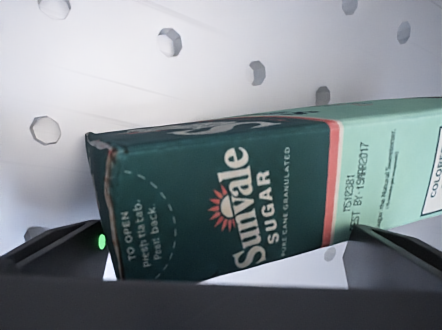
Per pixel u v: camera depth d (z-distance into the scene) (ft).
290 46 0.533
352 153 0.272
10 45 0.389
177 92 0.485
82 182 0.474
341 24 0.557
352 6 0.567
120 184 0.203
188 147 0.215
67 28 0.406
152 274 0.235
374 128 0.273
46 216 0.470
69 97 0.431
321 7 0.532
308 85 0.571
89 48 0.422
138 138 0.231
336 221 0.291
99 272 0.323
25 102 0.414
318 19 0.537
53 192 0.463
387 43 0.609
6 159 0.426
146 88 0.466
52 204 0.468
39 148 0.437
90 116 0.449
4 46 0.387
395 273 0.222
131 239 0.219
